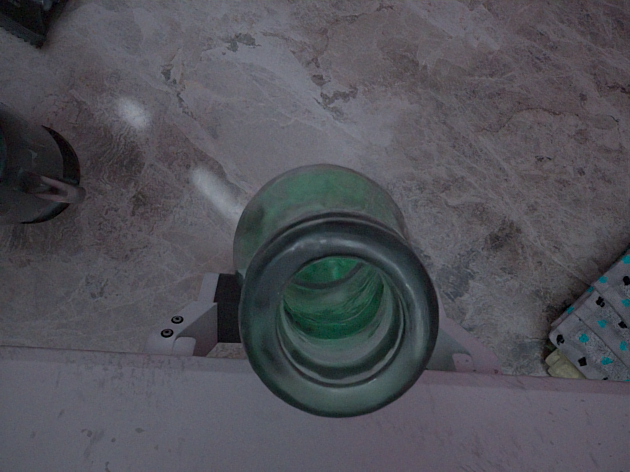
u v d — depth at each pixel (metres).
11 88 0.374
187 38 0.385
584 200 0.414
